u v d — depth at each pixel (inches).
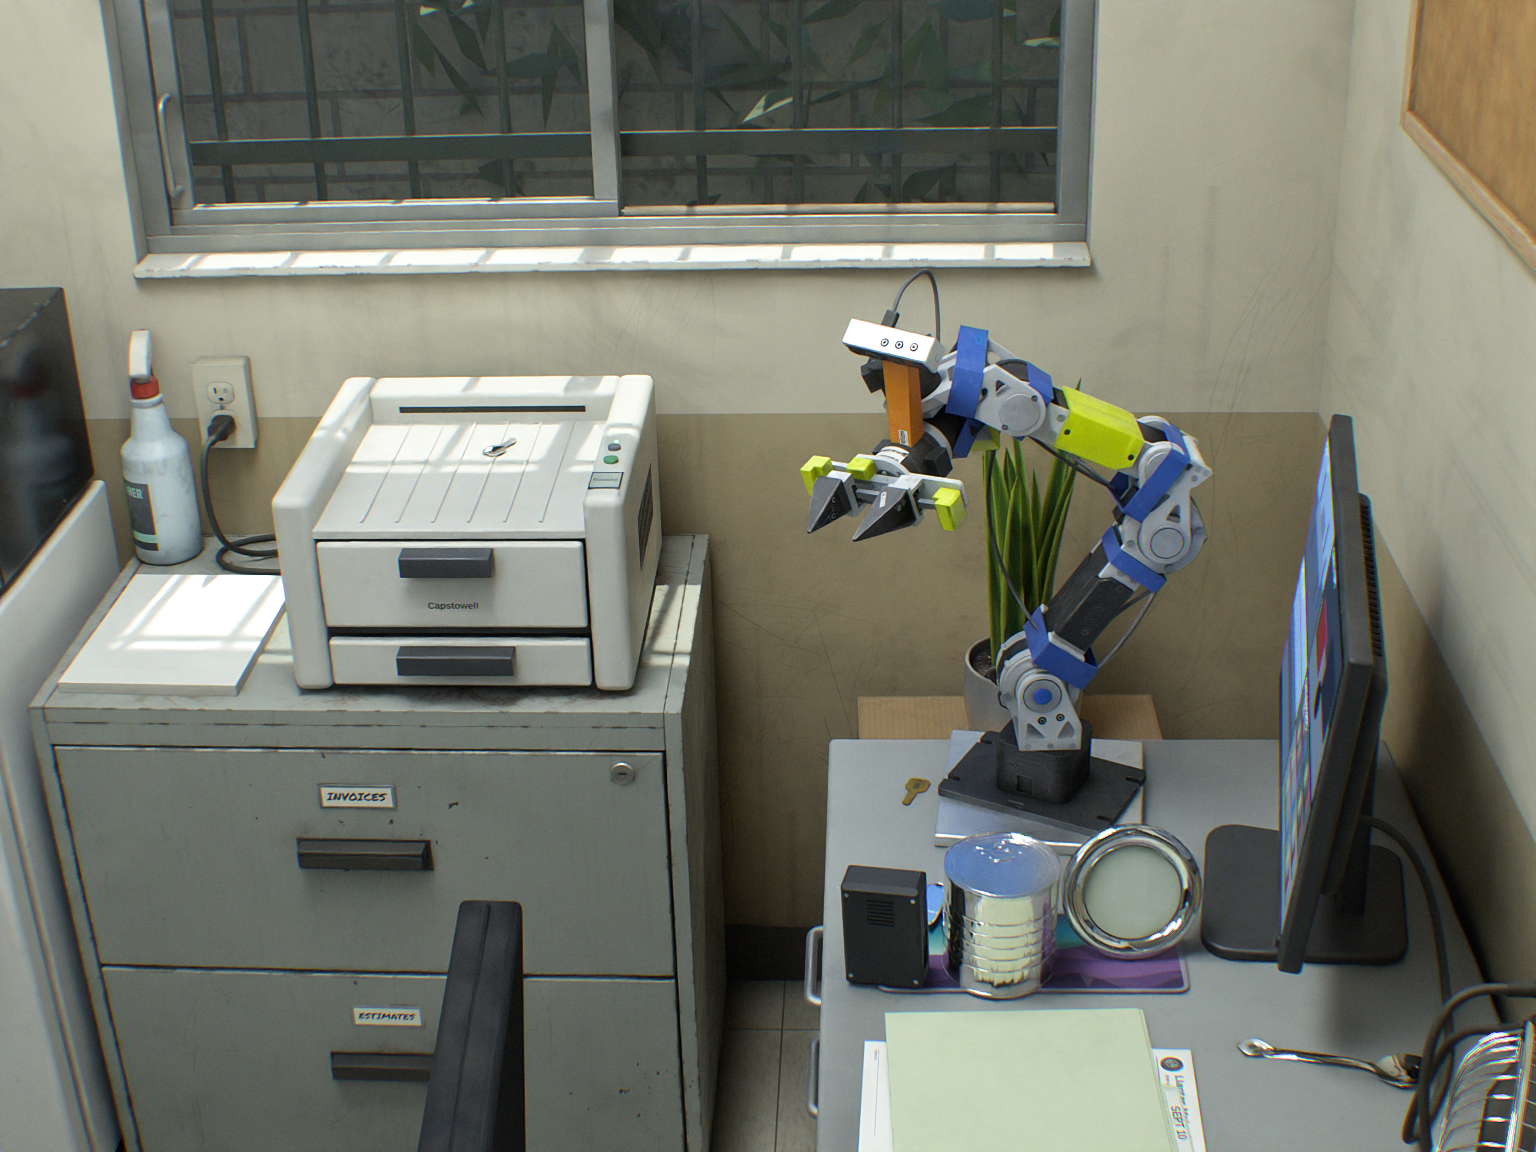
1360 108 92.93
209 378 103.27
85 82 98.27
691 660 95.88
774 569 108.05
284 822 94.27
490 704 91.66
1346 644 62.10
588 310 102.25
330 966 97.82
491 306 102.40
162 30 99.04
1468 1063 49.20
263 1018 99.47
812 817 114.70
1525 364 69.57
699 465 105.65
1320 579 72.51
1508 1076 44.59
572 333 102.83
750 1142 107.39
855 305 101.45
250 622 97.98
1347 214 95.87
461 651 90.38
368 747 92.27
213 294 102.82
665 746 91.54
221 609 99.27
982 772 83.51
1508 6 68.78
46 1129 98.95
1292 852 67.34
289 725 92.00
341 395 98.91
